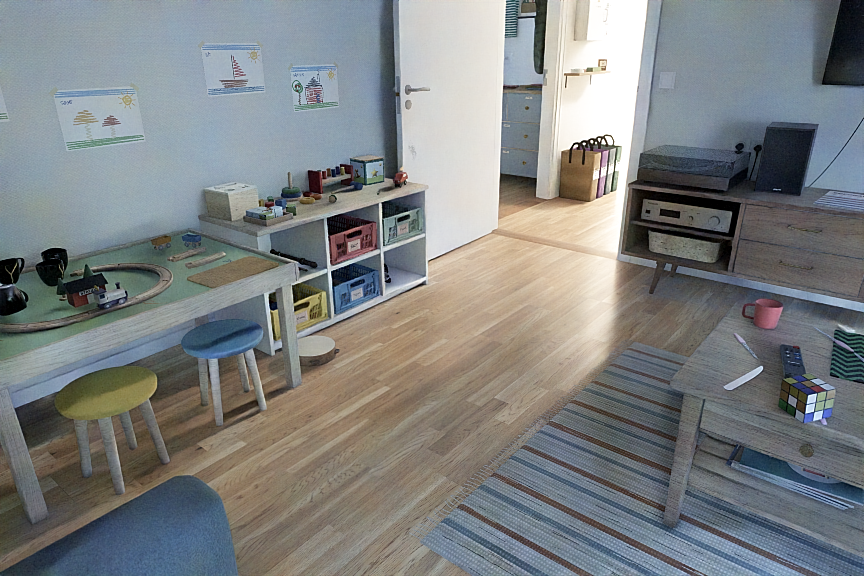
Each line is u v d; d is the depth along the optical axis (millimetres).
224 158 2670
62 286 1832
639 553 1554
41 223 2165
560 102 4877
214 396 2071
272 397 2280
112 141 2286
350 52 3084
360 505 1737
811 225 2570
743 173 2932
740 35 2922
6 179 2050
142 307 1838
